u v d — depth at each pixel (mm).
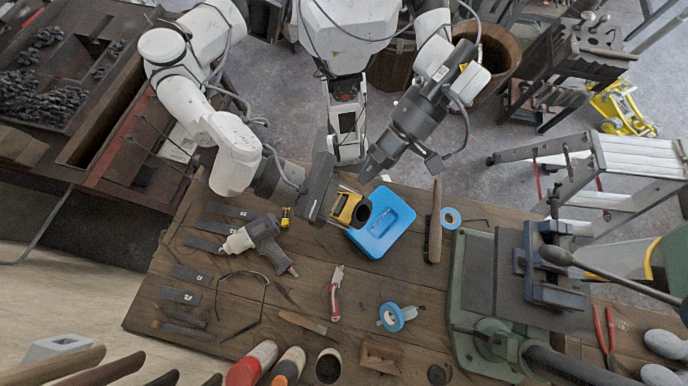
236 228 823
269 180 425
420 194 871
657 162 1056
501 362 655
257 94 2118
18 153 952
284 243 812
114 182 1130
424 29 622
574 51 1346
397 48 1637
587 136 1102
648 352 704
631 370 689
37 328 621
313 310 742
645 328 725
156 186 1559
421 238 818
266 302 749
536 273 535
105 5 1350
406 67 1891
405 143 434
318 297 754
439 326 727
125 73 1204
